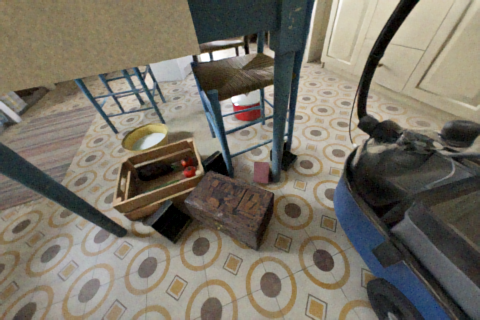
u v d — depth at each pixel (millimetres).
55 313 565
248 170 912
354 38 1354
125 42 270
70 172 1043
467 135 415
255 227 545
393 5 1059
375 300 473
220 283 577
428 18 934
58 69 265
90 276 631
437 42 930
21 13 223
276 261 605
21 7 221
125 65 287
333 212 708
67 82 2327
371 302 486
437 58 954
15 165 405
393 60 1148
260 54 843
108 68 283
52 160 1136
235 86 609
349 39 1393
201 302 547
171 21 272
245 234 559
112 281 613
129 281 607
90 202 869
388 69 1193
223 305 536
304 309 511
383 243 386
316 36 1764
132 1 247
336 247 617
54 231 775
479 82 838
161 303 555
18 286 632
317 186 802
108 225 651
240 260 619
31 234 776
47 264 677
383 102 1233
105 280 617
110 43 266
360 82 558
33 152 1224
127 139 1085
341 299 518
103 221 630
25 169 421
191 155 992
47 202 897
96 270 643
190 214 766
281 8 362
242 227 550
